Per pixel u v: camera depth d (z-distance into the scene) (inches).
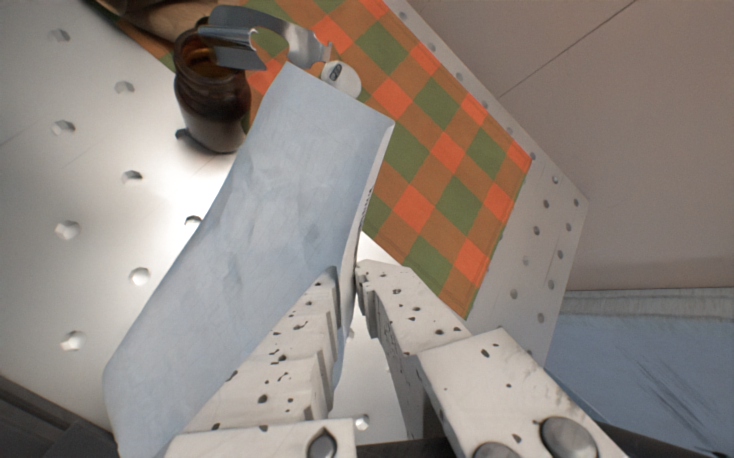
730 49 14.57
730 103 16.00
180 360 6.54
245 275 6.49
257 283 6.28
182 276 7.33
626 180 21.95
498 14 18.35
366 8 14.44
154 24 9.54
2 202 7.69
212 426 2.11
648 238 24.59
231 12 6.83
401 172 13.30
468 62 21.42
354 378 10.58
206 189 9.80
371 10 14.55
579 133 21.16
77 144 8.59
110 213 8.59
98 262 8.25
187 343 6.62
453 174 14.61
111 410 6.72
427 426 2.22
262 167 6.55
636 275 28.17
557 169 18.52
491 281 14.28
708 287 25.09
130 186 8.93
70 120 8.64
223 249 6.98
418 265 12.67
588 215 25.91
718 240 21.78
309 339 2.85
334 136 5.53
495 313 13.98
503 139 16.83
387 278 3.72
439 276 13.01
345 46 13.42
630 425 49.74
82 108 8.82
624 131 19.61
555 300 15.95
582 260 30.31
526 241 15.93
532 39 18.41
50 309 7.66
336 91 5.43
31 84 8.43
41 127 8.33
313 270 5.49
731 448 38.43
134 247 8.66
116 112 9.17
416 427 2.41
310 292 3.61
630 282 29.21
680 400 36.11
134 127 9.29
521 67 19.90
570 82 19.09
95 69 9.16
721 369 28.36
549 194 17.65
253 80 11.22
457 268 13.53
